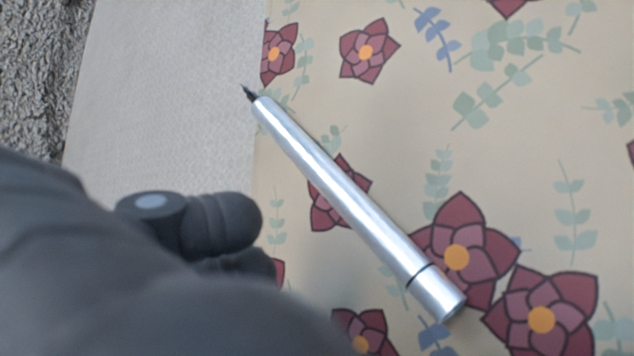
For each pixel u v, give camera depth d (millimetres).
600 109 130
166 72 346
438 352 152
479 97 161
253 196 238
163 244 97
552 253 133
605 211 124
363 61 204
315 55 227
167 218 96
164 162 317
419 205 170
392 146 184
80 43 844
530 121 146
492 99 158
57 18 792
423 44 183
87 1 862
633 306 112
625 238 118
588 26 136
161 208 99
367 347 172
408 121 181
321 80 220
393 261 157
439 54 177
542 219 137
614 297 116
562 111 139
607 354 113
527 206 142
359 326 177
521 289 137
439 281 146
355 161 196
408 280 151
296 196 216
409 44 188
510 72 154
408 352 160
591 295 121
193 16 336
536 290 134
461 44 171
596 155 129
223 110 277
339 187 181
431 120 174
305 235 207
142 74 380
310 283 199
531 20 152
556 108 141
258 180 238
